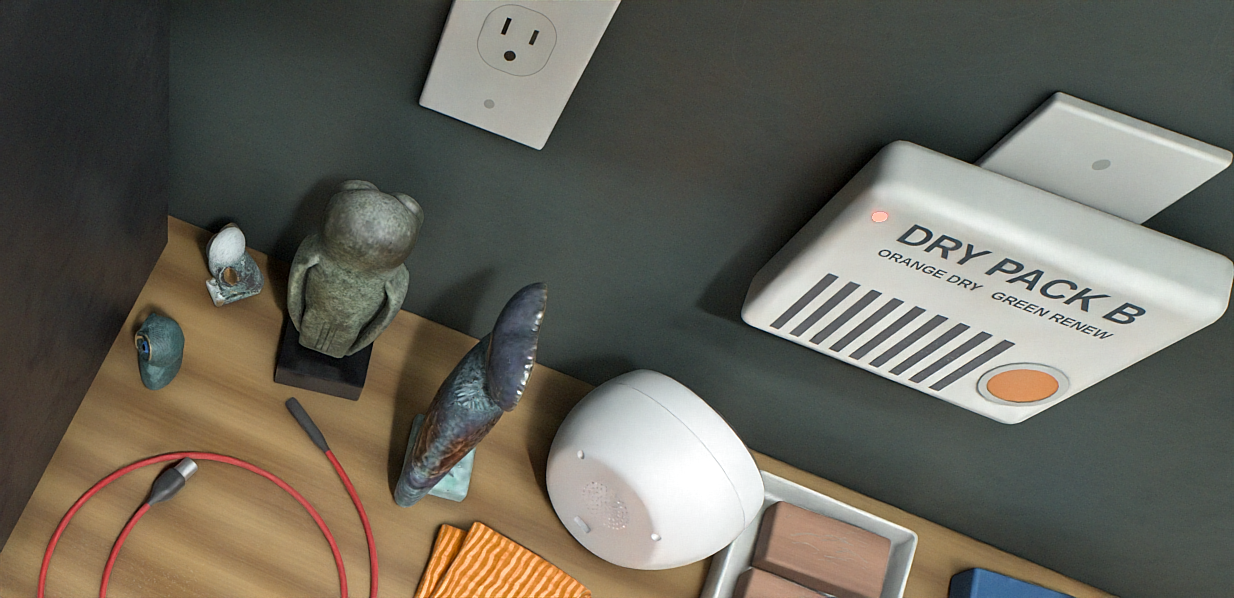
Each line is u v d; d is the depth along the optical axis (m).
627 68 0.462
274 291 0.702
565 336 0.652
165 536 0.652
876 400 0.584
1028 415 0.492
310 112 0.572
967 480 0.611
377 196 0.534
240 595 0.641
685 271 0.558
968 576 0.631
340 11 0.502
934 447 0.598
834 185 0.470
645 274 0.573
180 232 0.714
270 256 0.710
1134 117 0.388
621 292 0.594
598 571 0.647
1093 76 0.381
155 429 0.672
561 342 0.660
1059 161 0.408
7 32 0.361
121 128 0.514
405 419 0.676
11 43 0.367
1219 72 0.362
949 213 0.415
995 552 0.653
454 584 0.629
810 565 0.626
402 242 0.535
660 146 0.492
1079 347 0.443
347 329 0.615
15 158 0.411
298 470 0.665
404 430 0.673
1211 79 0.365
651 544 0.580
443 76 0.501
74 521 0.654
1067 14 0.367
